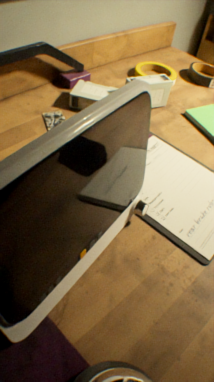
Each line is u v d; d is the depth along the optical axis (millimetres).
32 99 532
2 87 504
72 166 200
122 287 308
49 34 522
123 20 630
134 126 258
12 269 187
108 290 305
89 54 601
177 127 517
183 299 305
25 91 549
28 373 241
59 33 536
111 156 243
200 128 521
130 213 357
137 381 200
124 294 303
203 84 636
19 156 163
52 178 186
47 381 238
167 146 470
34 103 524
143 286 311
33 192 175
